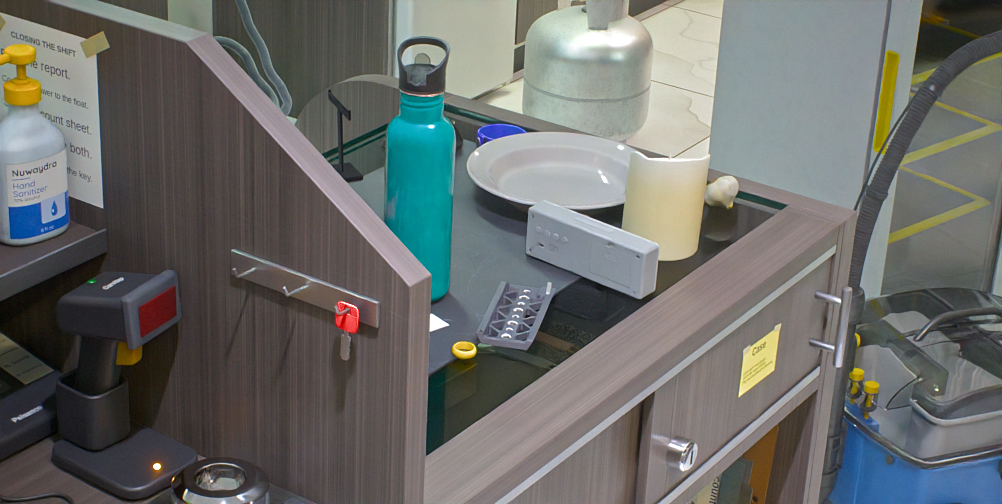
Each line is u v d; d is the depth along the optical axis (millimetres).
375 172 2417
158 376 1826
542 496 1932
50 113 1786
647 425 2067
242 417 1780
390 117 2709
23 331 1917
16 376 1869
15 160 1727
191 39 1665
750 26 3919
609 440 2025
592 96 4829
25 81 1723
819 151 3866
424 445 1701
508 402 1927
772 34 3880
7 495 1753
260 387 1753
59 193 1771
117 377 1788
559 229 2177
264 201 1671
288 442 1757
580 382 1971
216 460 1758
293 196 1650
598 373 1989
